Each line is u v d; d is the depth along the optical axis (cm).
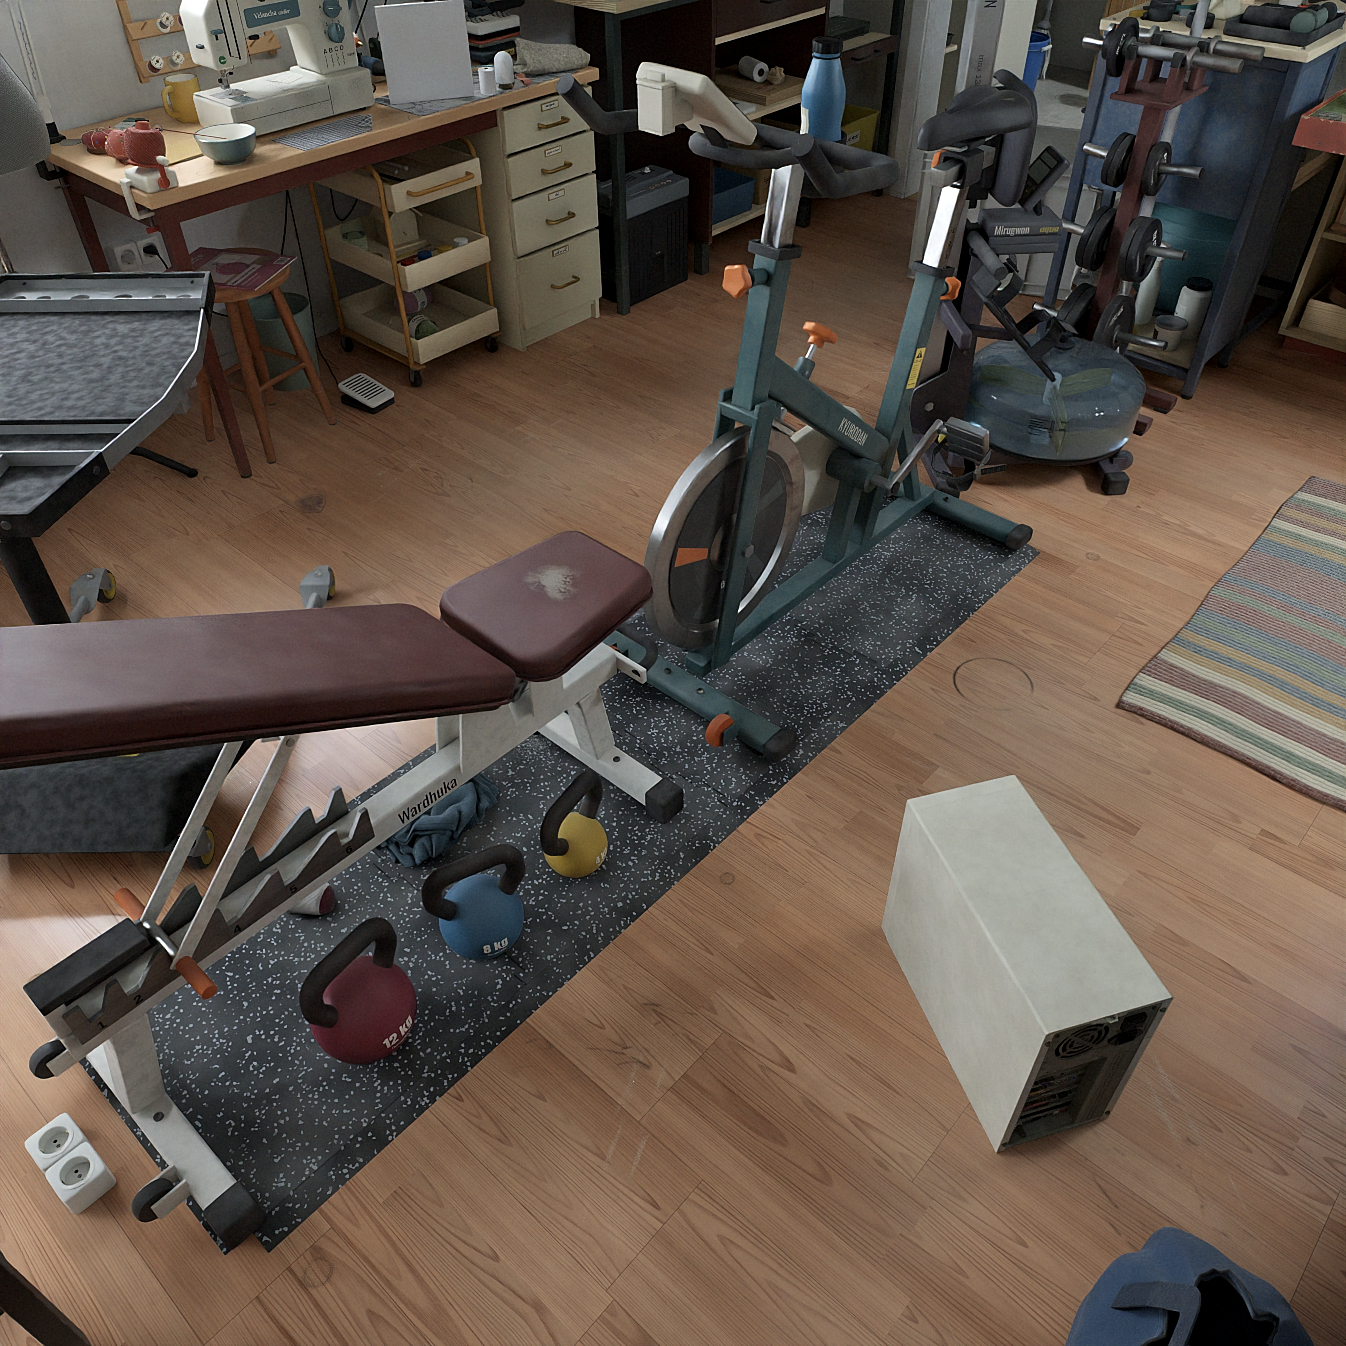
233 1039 169.2
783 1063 166.7
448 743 178.2
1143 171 271.8
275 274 274.2
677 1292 143.1
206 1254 147.0
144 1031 148.7
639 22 351.2
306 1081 164.0
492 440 303.6
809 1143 157.5
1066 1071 149.7
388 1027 159.7
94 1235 148.9
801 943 182.4
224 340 329.4
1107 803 204.5
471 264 316.4
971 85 230.1
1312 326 333.8
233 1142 157.2
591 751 204.1
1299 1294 142.4
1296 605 246.8
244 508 279.5
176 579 257.6
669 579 199.3
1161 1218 149.6
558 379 329.7
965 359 270.1
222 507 279.9
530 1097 162.9
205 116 265.7
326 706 133.5
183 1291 143.6
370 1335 139.7
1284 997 174.3
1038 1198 151.6
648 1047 168.8
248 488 286.4
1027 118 207.0
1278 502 278.2
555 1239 148.1
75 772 191.3
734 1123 159.8
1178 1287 117.4
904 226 419.2
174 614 247.9
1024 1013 139.3
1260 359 336.1
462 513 277.1
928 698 225.8
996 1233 148.3
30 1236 148.9
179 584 256.2
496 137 302.4
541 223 323.1
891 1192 152.4
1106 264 293.3
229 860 143.1
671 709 222.5
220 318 325.3
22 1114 161.6
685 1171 154.7
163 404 167.8
